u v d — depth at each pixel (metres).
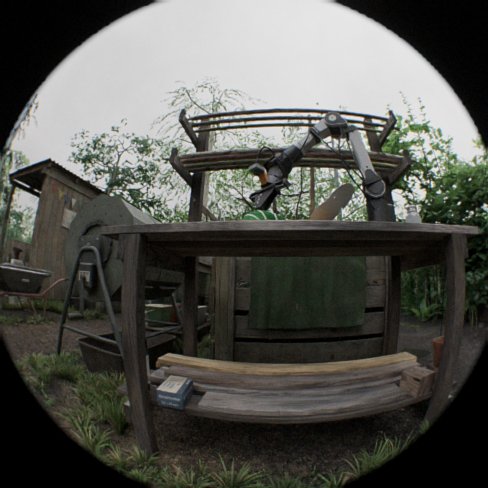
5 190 7.711
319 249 0.744
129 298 0.533
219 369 0.774
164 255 0.799
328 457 0.470
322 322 1.101
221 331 1.156
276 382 0.642
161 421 0.701
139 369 0.500
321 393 0.584
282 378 0.674
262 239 0.609
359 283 1.107
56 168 2.647
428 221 2.578
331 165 0.927
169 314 2.202
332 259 1.151
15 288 1.503
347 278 1.127
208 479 0.378
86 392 0.717
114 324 0.931
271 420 0.474
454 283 0.421
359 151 0.620
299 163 0.948
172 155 0.859
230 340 1.141
